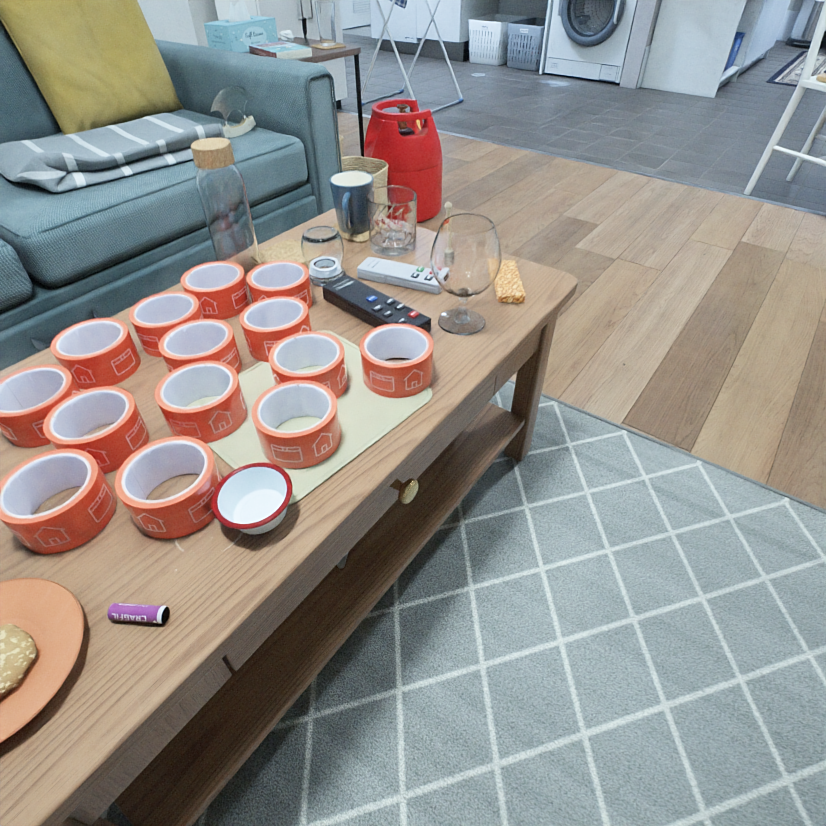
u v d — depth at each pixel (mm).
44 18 1352
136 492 544
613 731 783
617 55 3752
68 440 557
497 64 4353
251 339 715
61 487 569
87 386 691
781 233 2034
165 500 500
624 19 3609
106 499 537
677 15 3461
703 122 3150
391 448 617
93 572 501
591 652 868
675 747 767
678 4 3426
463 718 797
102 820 513
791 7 5195
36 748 393
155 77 1599
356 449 612
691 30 3461
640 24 3541
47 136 1534
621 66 3778
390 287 884
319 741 776
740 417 1283
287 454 575
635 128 3053
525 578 968
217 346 675
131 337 719
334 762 756
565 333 1545
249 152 1409
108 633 458
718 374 1404
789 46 5129
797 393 1348
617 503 1091
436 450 758
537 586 956
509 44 4198
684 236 2012
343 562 841
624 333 1544
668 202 2254
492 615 917
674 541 1023
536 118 3205
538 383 1030
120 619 458
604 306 1651
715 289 1725
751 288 1730
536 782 737
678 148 2788
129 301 1274
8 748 393
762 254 1905
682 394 1346
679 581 961
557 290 876
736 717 796
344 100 3539
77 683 427
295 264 838
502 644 880
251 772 747
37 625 456
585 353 1474
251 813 712
